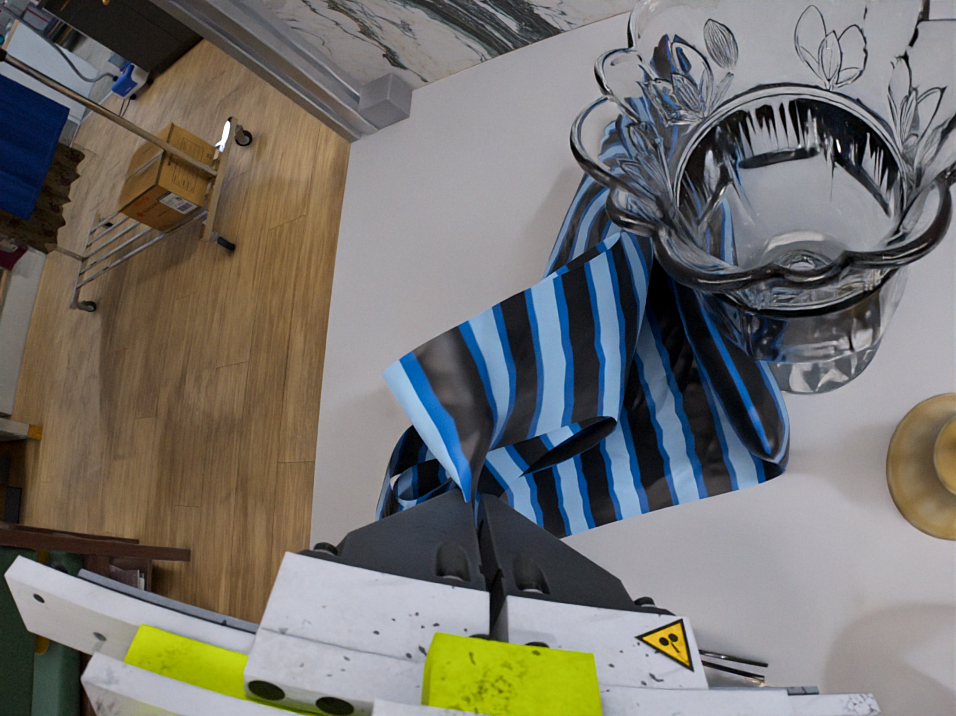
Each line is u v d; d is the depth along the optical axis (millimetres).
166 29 2842
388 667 96
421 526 148
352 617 105
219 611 1668
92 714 1376
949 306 283
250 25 447
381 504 388
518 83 507
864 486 290
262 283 1938
